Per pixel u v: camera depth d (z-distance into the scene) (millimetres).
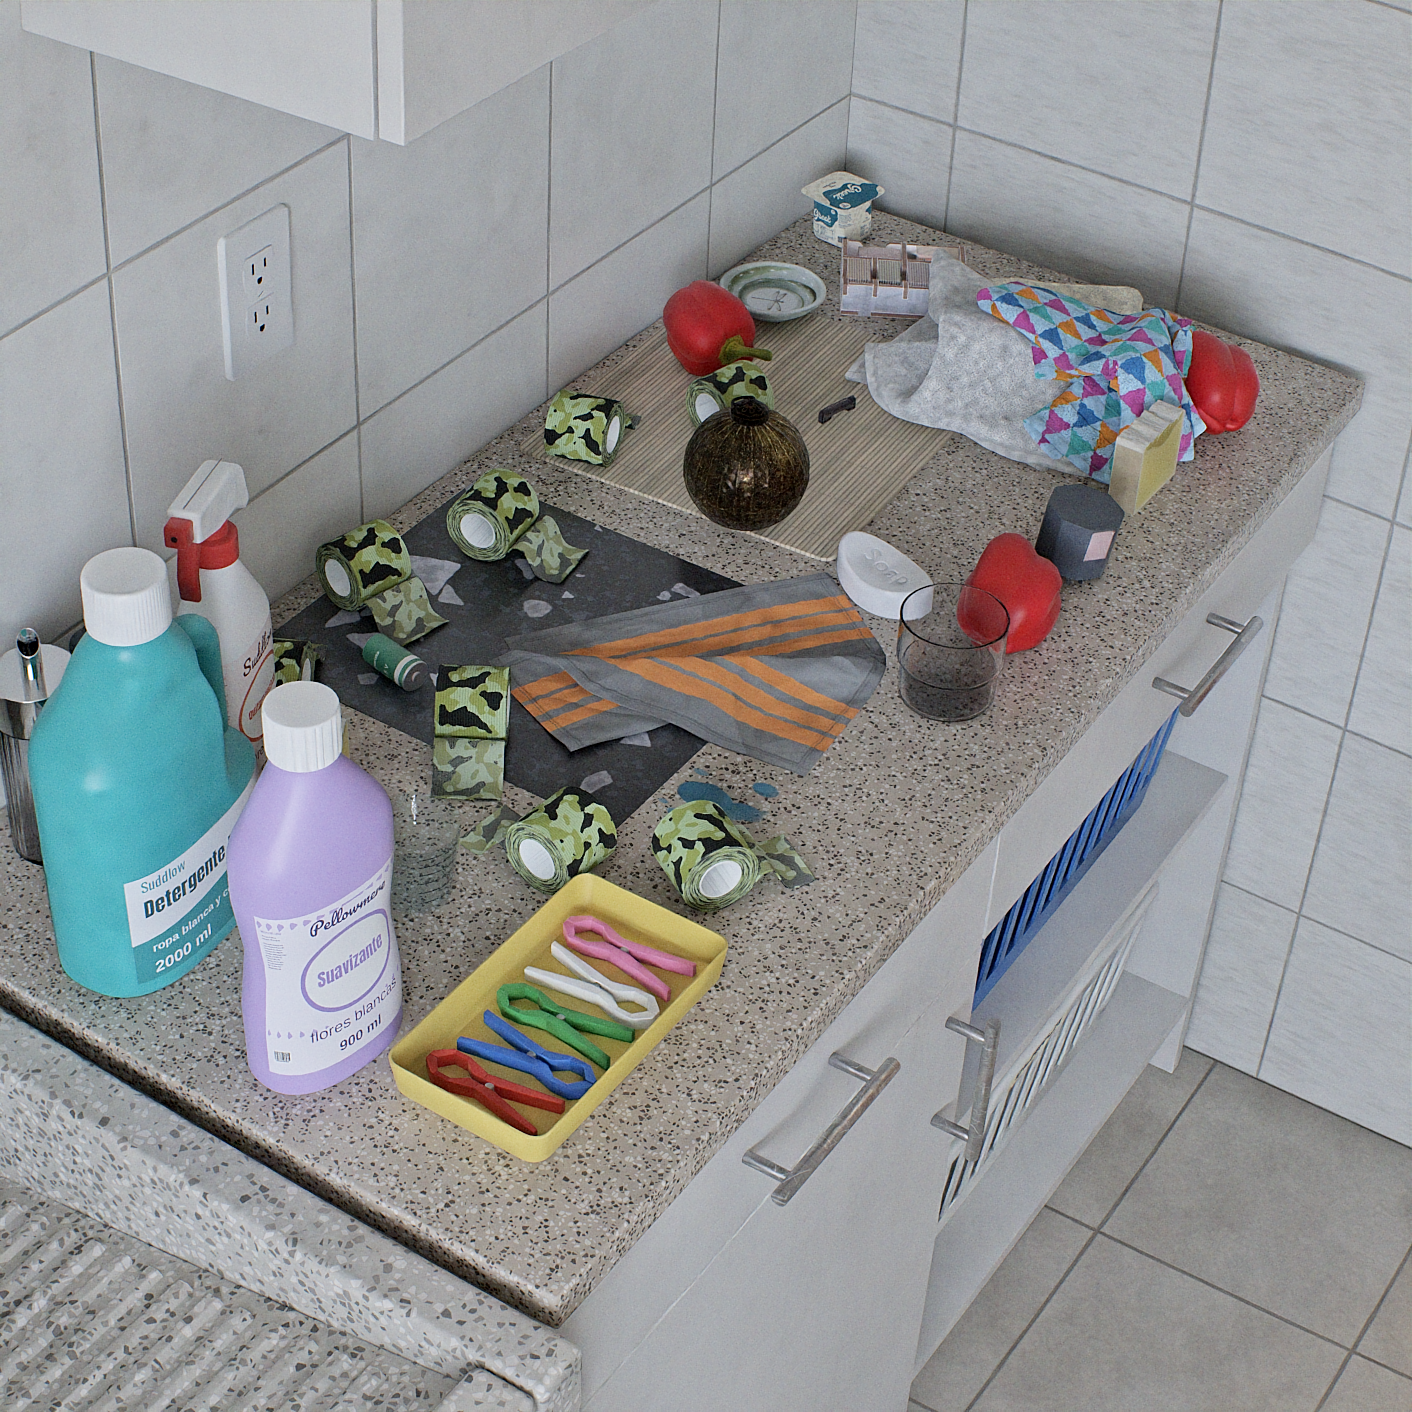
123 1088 1605
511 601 2015
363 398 2010
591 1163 1576
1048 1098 2696
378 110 1410
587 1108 1592
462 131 1985
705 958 1707
